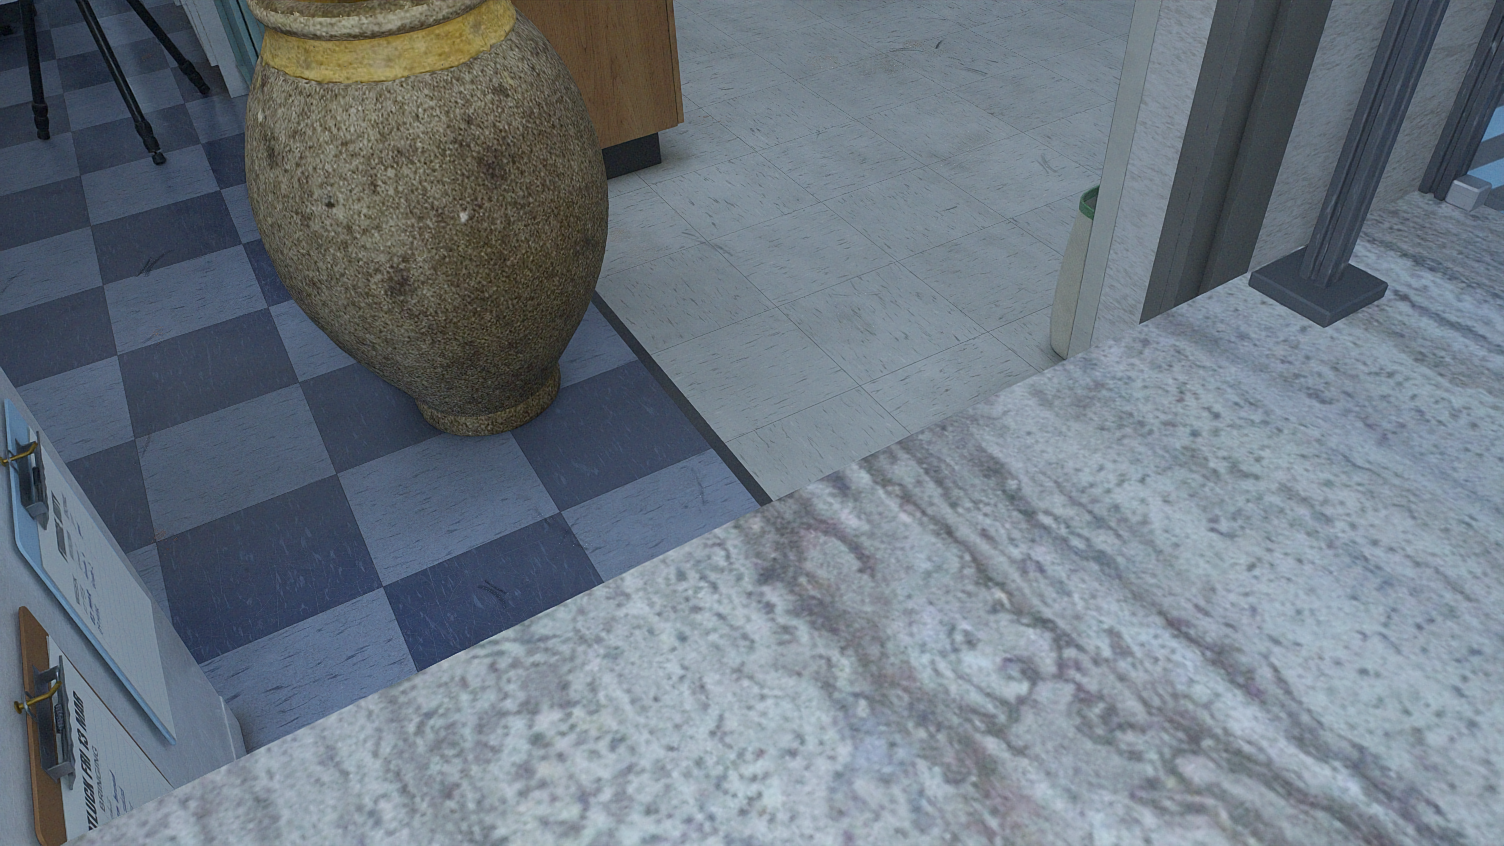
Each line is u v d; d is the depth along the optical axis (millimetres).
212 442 1982
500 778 471
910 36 3209
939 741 474
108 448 1984
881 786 459
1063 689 490
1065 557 548
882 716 484
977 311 2167
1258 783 451
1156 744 467
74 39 3527
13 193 2748
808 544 564
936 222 2425
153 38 3499
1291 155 1587
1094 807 447
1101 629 514
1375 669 490
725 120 2856
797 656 511
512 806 460
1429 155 1795
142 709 1073
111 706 977
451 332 1633
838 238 2396
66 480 1151
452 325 1621
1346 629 507
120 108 3104
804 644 516
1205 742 467
